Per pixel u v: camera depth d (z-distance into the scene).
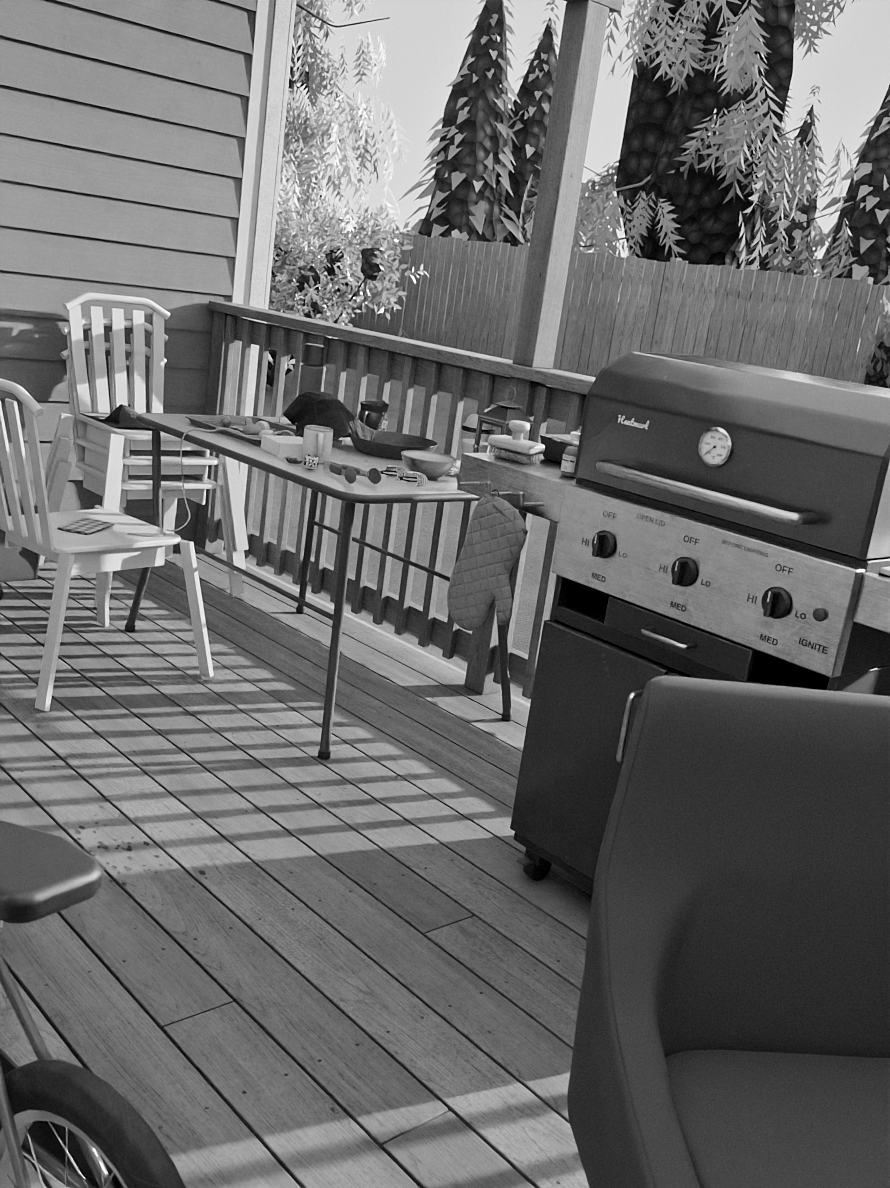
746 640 2.098
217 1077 1.861
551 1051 2.038
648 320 13.676
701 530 2.153
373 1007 2.089
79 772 2.825
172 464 4.144
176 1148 1.706
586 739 2.401
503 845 2.756
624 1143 1.141
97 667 3.511
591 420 2.356
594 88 3.317
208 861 2.501
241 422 3.780
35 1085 1.267
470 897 2.505
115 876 2.394
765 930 1.345
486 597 2.542
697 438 2.170
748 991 1.345
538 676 2.490
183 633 3.918
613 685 2.337
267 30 4.578
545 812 2.503
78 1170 1.304
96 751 2.949
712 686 1.351
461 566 2.590
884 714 1.372
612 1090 1.192
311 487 2.984
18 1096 1.287
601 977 1.271
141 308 4.560
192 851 2.533
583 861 2.432
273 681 3.597
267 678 3.615
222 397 4.747
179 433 3.460
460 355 3.655
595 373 14.327
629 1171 1.118
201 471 4.278
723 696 1.344
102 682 3.401
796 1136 1.181
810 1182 1.119
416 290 16.661
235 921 2.294
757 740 1.340
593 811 2.401
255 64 4.584
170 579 4.514
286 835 2.659
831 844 1.355
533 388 3.493
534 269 3.431
